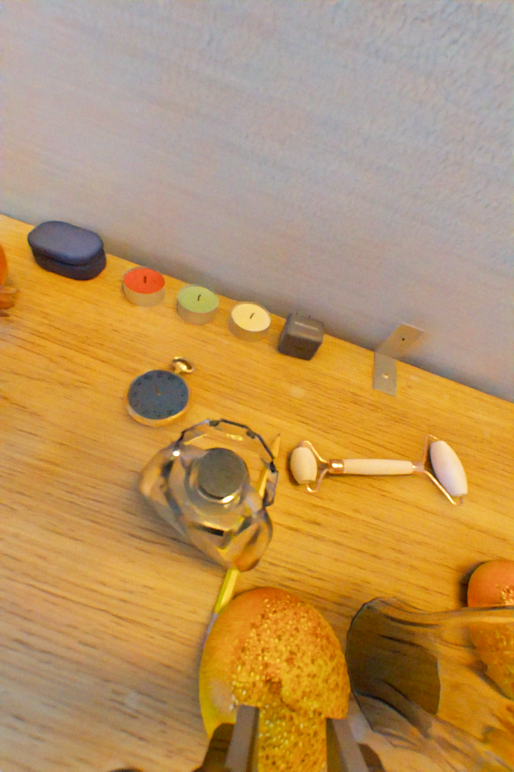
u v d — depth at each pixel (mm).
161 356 255
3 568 163
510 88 163
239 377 260
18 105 237
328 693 136
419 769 156
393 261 253
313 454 237
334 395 272
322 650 145
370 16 157
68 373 229
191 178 245
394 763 155
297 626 148
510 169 189
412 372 309
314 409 259
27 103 234
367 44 165
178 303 274
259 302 326
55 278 275
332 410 263
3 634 150
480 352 300
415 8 152
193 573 180
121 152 244
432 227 225
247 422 239
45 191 291
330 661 144
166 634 163
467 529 231
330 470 221
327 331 332
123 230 301
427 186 207
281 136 207
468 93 169
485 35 152
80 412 216
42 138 252
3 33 204
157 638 161
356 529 213
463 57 159
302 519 209
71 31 194
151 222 286
